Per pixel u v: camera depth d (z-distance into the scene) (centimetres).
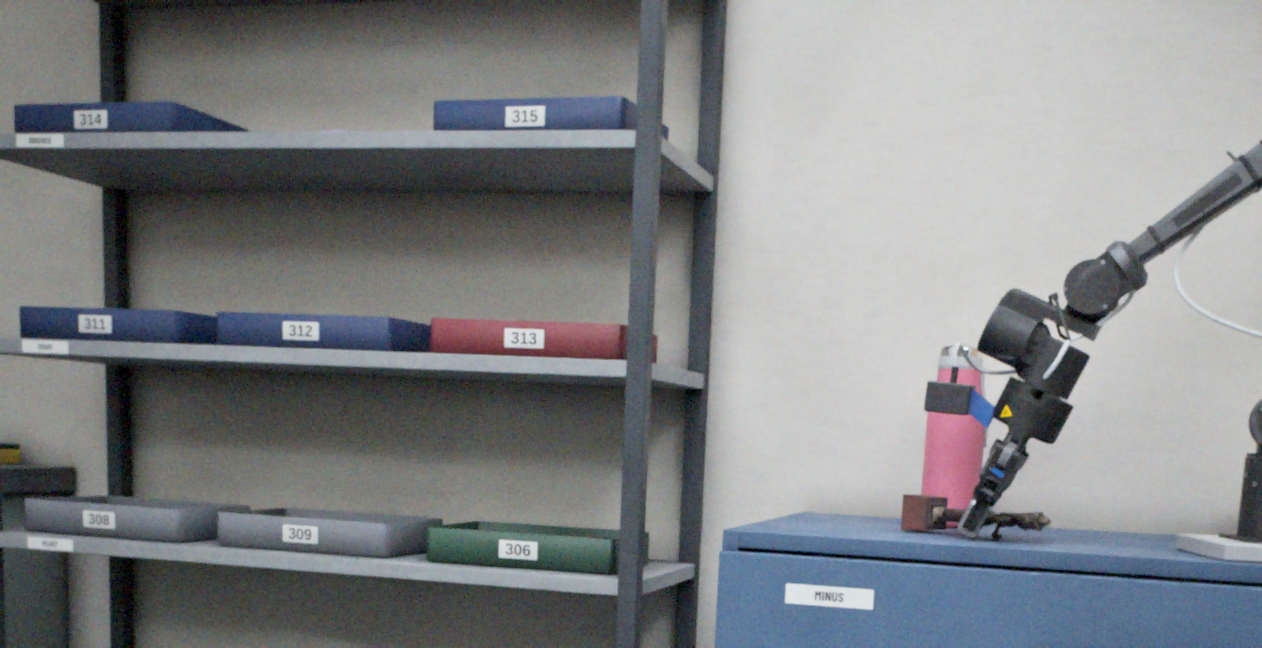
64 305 210.7
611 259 188.7
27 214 210.1
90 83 204.4
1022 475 179.3
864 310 181.3
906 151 177.2
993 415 145.0
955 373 147.1
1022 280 176.0
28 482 204.5
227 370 205.5
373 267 197.5
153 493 211.5
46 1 204.3
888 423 182.6
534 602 198.6
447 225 193.8
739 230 183.9
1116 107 170.4
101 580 216.0
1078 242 173.7
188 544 180.4
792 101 179.9
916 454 182.3
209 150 169.8
